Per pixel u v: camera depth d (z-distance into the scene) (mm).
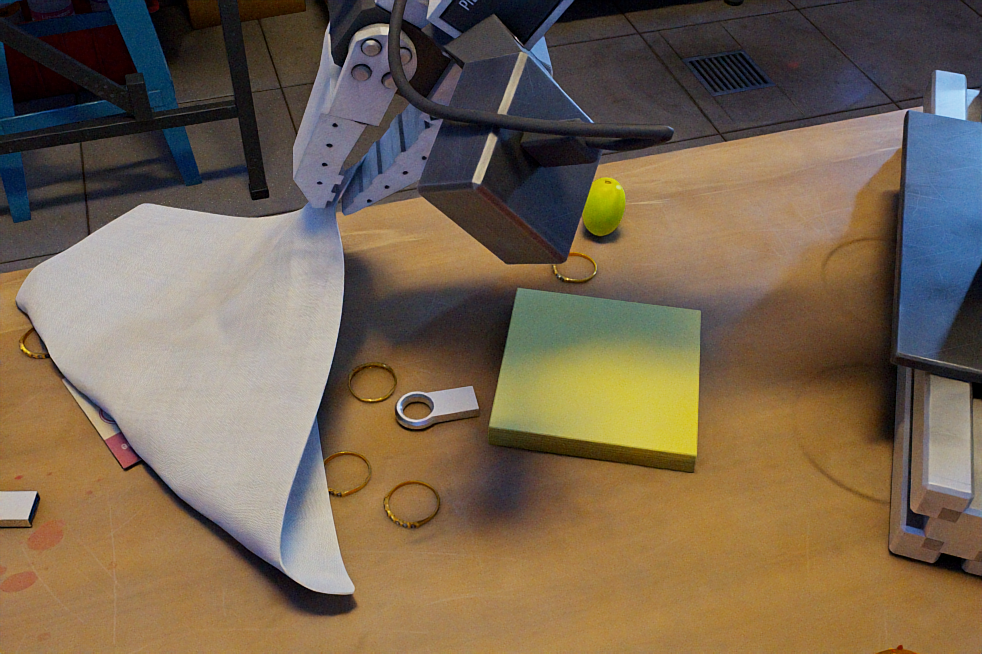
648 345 419
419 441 395
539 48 348
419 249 471
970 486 336
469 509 374
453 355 427
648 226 486
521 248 289
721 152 528
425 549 362
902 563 363
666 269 466
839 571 360
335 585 340
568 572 357
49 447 389
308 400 365
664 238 481
